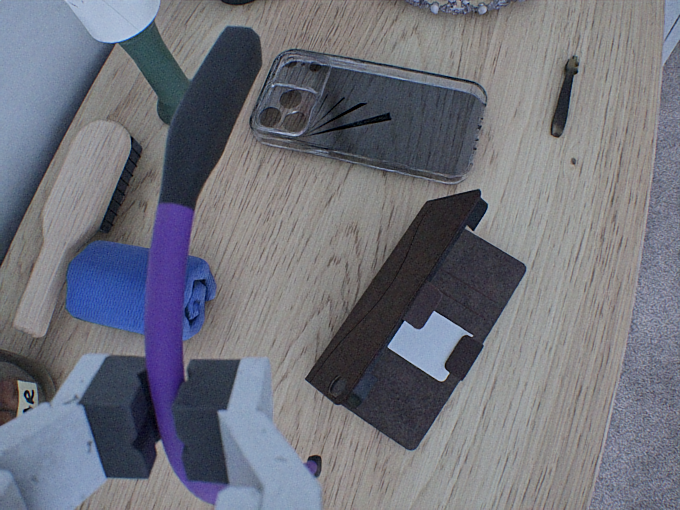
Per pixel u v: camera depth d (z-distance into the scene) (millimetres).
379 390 337
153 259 90
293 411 343
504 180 378
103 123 391
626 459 1068
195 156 94
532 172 378
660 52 400
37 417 81
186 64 442
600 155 377
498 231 367
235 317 367
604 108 388
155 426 101
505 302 346
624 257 351
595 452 315
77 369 94
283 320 363
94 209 368
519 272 352
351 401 275
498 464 320
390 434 328
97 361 97
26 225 410
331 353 328
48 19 396
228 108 102
